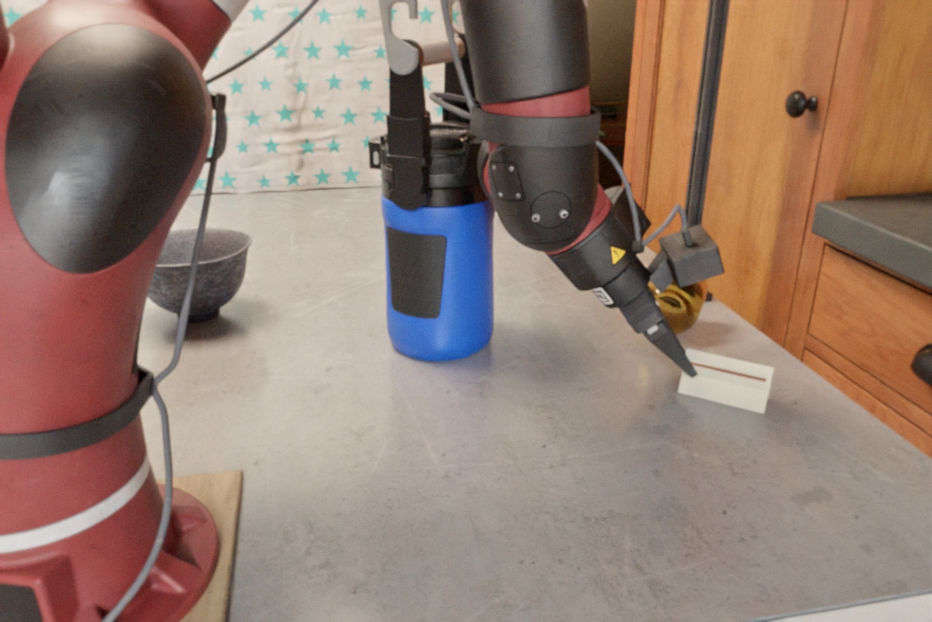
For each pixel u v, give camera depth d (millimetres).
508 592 541
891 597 540
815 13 920
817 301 960
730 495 645
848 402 792
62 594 459
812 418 762
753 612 524
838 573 559
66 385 421
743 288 1142
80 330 412
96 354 428
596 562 569
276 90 1547
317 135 1606
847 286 903
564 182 562
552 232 588
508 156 554
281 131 1579
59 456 437
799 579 553
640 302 743
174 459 694
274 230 1359
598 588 544
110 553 483
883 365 855
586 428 744
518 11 503
